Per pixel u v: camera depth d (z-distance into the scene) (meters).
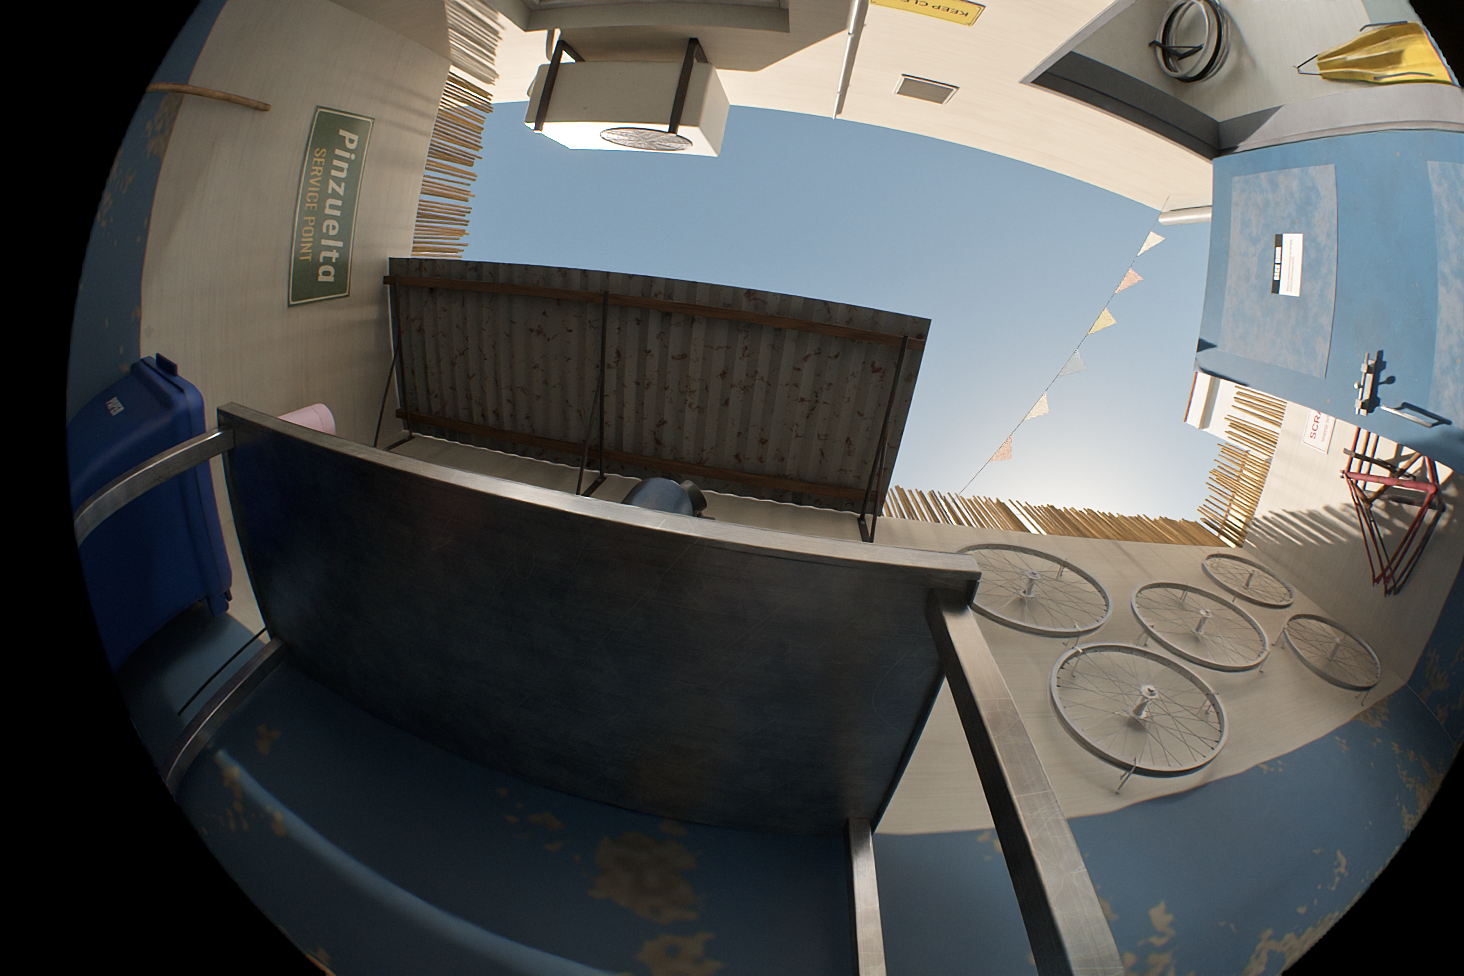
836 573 0.574
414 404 1.987
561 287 1.779
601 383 1.857
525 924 0.413
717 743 0.640
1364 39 0.619
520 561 0.573
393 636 0.612
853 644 0.598
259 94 0.703
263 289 1.040
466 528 0.564
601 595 0.582
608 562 0.572
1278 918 0.275
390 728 0.666
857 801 0.675
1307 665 1.064
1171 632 1.346
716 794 0.670
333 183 1.244
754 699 0.619
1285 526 1.927
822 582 0.577
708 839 0.673
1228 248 1.522
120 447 0.293
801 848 0.682
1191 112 1.509
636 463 2.009
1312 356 1.111
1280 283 1.250
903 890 0.604
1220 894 0.437
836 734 0.635
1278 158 1.165
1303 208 1.089
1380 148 0.662
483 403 1.967
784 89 2.120
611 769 0.661
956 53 1.456
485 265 1.732
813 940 0.500
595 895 0.511
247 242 0.908
